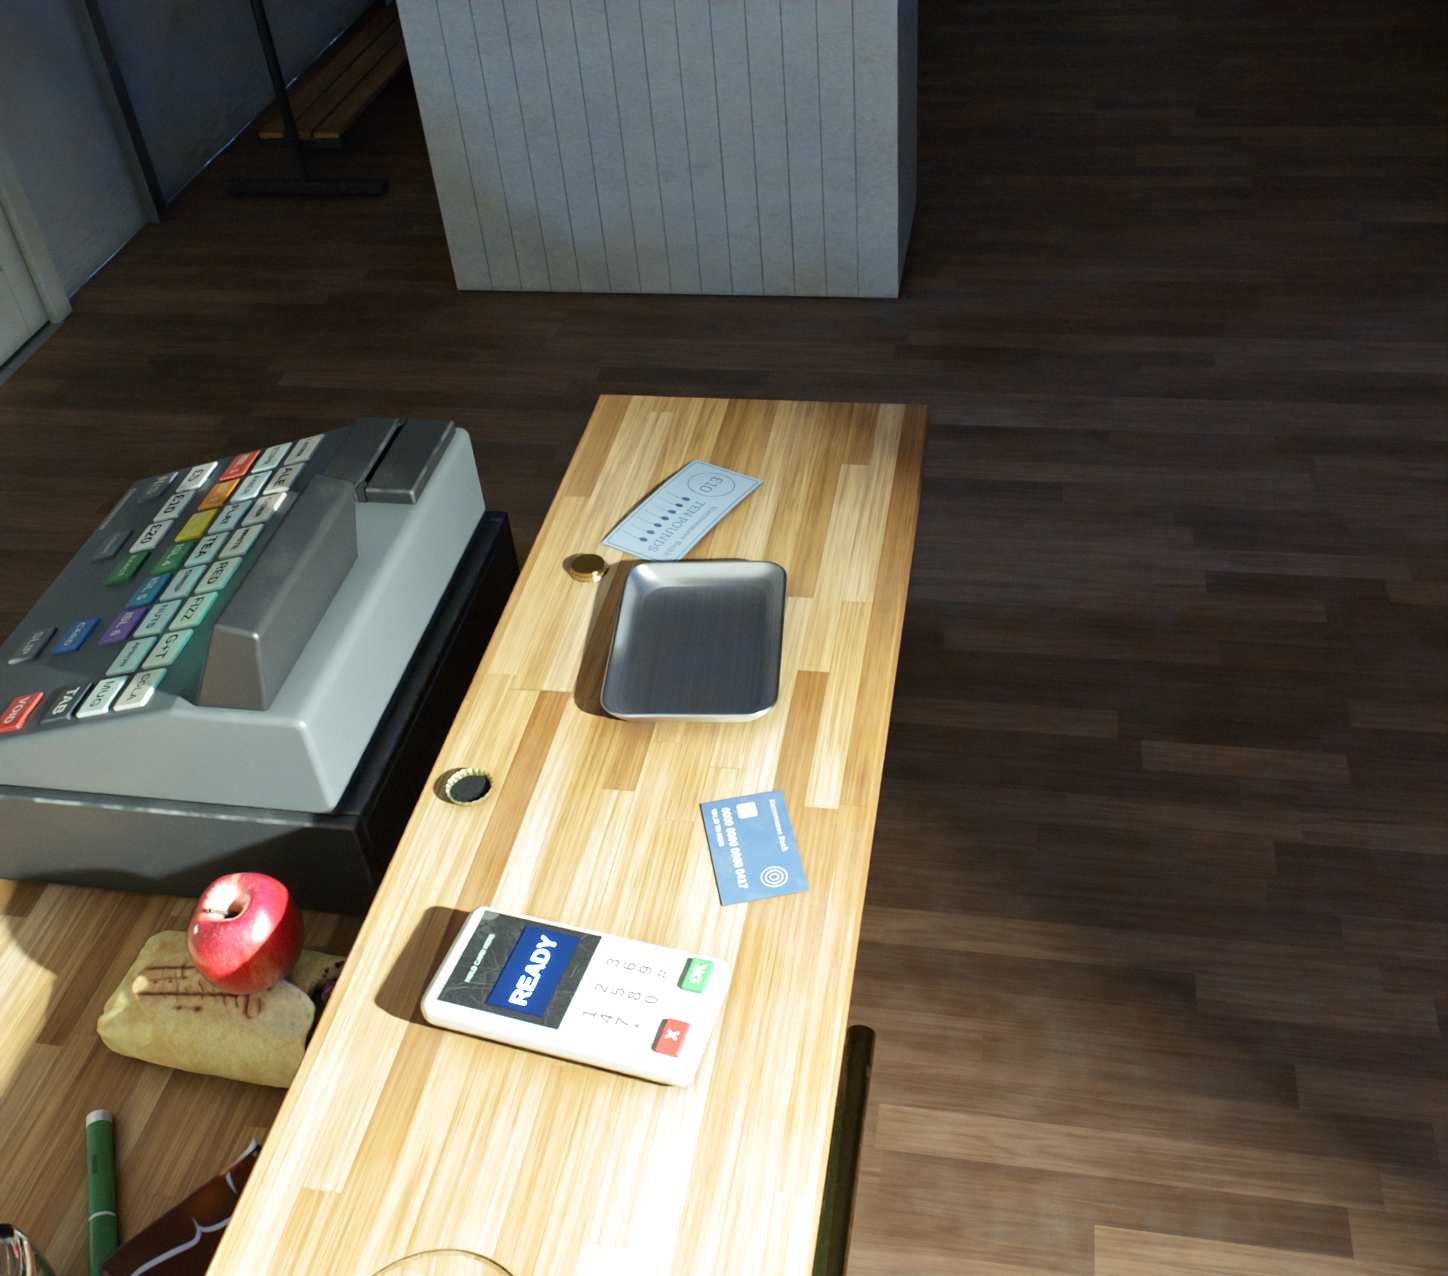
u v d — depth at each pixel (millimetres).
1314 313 3451
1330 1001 2065
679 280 3728
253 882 987
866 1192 1906
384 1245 759
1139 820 2338
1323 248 3680
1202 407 3194
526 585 1160
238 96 4791
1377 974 2092
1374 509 2883
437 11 3391
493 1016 831
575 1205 767
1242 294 3542
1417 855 2244
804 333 3563
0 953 1129
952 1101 1994
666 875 928
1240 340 3387
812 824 951
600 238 3692
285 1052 986
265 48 4116
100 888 1163
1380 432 3074
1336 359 3296
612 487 1252
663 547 1179
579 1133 798
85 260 4067
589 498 1243
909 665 2650
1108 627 2685
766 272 3670
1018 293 3629
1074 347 3419
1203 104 4393
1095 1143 1932
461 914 918
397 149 4609
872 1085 2021
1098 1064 2019
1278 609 2686
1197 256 3699
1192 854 2279
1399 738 2426
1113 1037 2048
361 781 1089
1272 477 2986
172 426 3465
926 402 3293
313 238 4173
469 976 851
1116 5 5071
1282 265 3632
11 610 2978
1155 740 2465
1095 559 2834
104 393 3606
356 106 4426
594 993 837
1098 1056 2028
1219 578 2764
